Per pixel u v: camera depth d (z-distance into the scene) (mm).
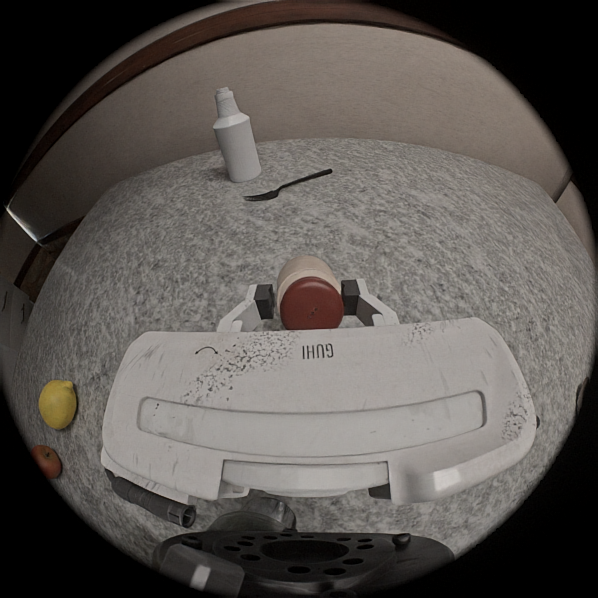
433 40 220
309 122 571
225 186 448
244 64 390
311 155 485
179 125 567
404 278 279
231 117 318
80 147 532
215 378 80
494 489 119
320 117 550
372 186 393
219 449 61
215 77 421
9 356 378
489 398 56
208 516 154
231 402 72
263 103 516
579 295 205
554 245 278
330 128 582
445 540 102
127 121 502
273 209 379
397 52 299
